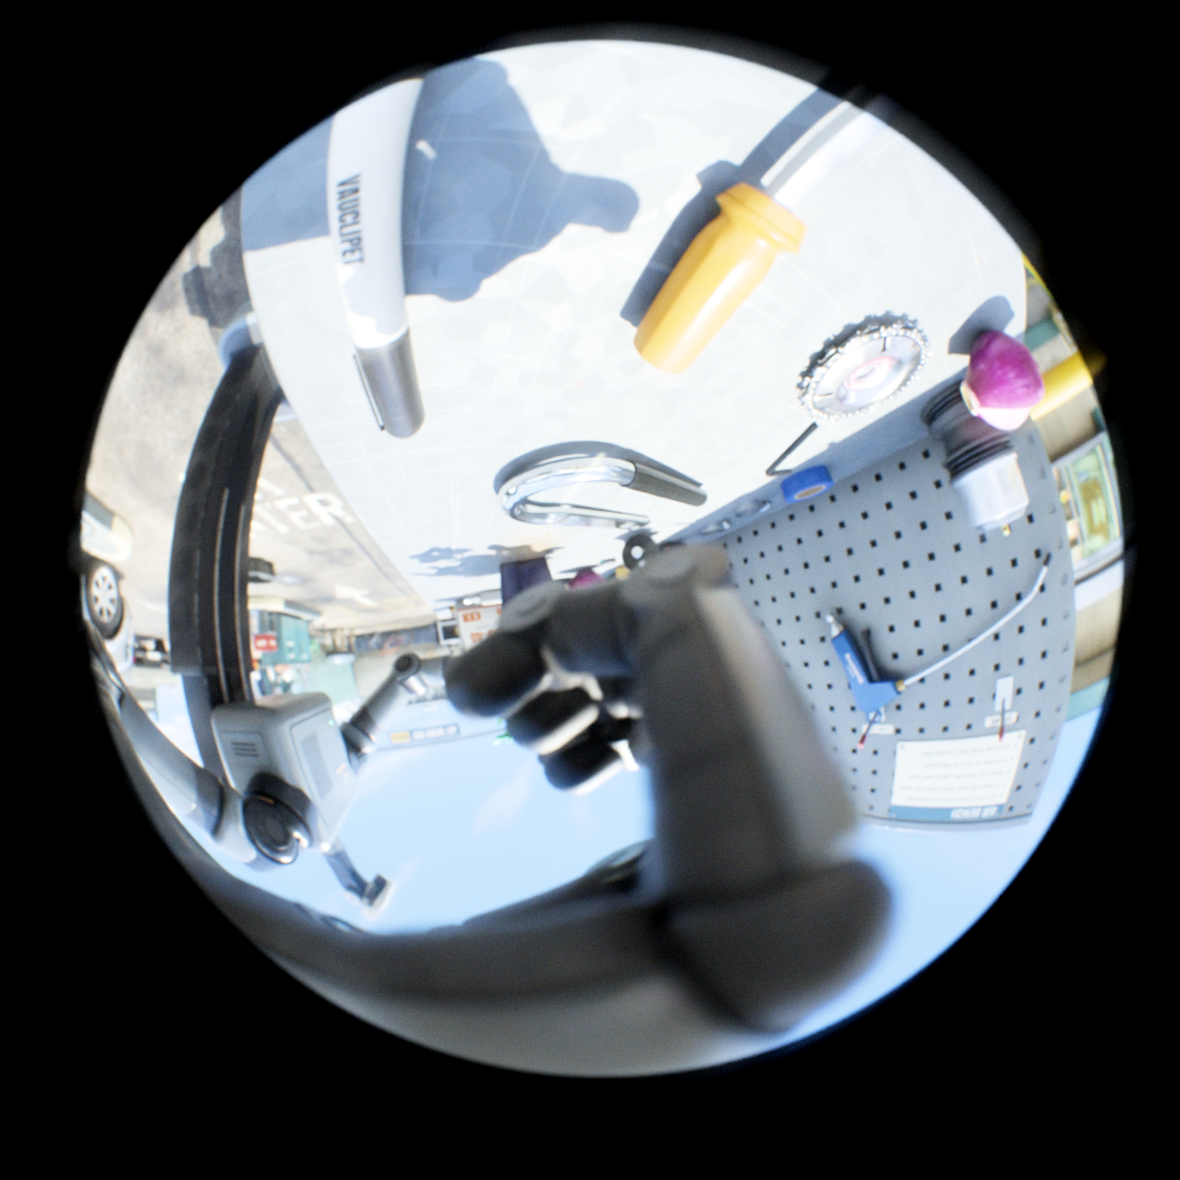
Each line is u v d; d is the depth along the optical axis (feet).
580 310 0.283
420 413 0.324
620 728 0.230
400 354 0.224
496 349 0.311
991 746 0.394
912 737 0.793
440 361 0.300
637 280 0.251
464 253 0.177
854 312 0.272
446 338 0.271
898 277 0.176
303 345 0.183
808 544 1.336
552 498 0.797
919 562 0.839
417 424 0.332
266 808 0.470
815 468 0.918
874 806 0.871
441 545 0.930
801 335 0.339
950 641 0.700
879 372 0.395
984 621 0.559
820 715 1.279
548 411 0.458
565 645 0.166
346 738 1.664
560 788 0.208
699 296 0.215
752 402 0.520
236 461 1.106
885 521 0.966
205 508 0.806
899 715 0.879
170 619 0.535
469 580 1.524
